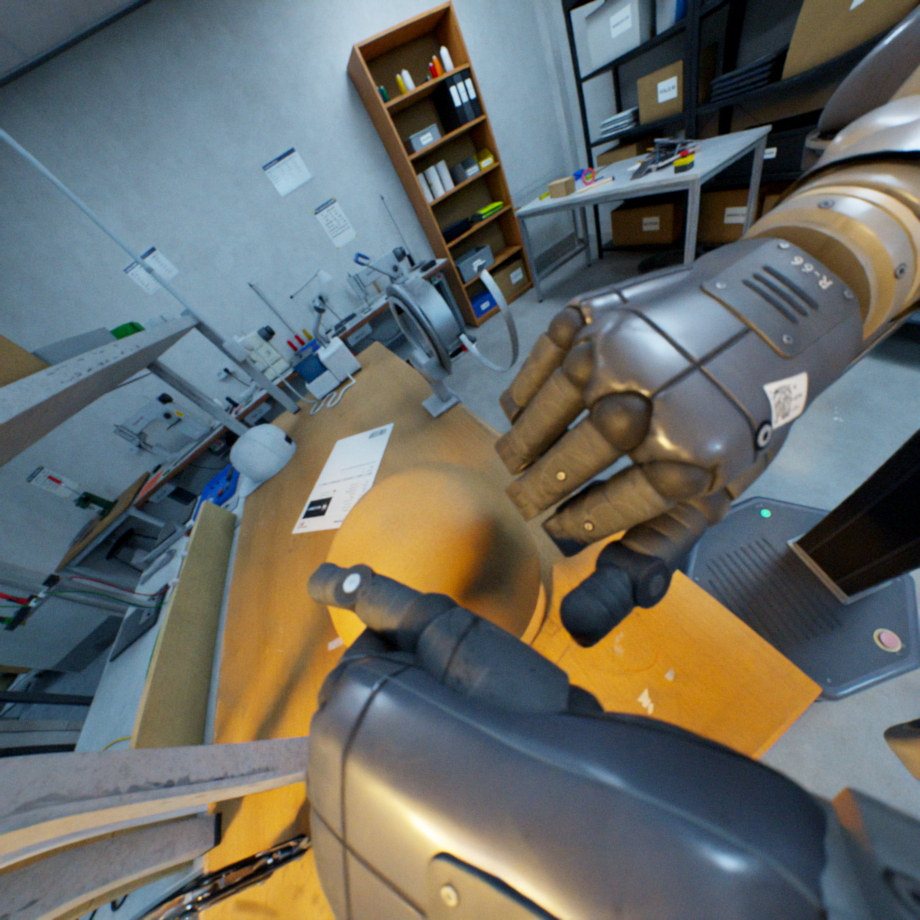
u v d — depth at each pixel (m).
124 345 0.445
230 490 1.024
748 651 0.216
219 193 1.701
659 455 0.069
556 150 2.512
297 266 2.144
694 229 1.289
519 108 2.185
